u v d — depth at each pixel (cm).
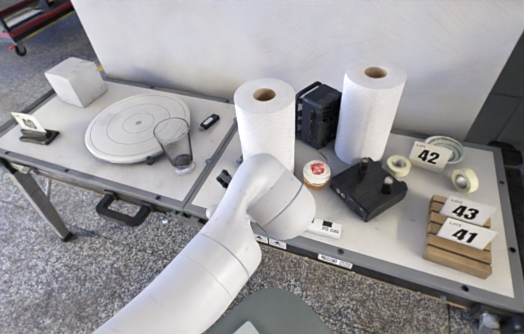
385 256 63.7
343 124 75.0
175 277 28.3
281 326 89.5
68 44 289.2
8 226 155.2
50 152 91.1
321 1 75.9
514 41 67.7
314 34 82.2
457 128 86.5
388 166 77.4
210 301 28.0
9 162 94.8
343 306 120.4
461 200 61.7
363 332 113.9
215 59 99.1
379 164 76.2
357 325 115.6
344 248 65.4
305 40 84.2
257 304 93.9
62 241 146.9
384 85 64.3
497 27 67.1
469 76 76.0
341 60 84.6
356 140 74.6
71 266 138.6
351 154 78.4
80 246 145.1
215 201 75.6
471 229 58.1
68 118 101.7
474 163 78.7
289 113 63.1
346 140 76.7
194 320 27.3
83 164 87.0
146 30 100.7
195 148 88.6
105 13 101.7
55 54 277.2
